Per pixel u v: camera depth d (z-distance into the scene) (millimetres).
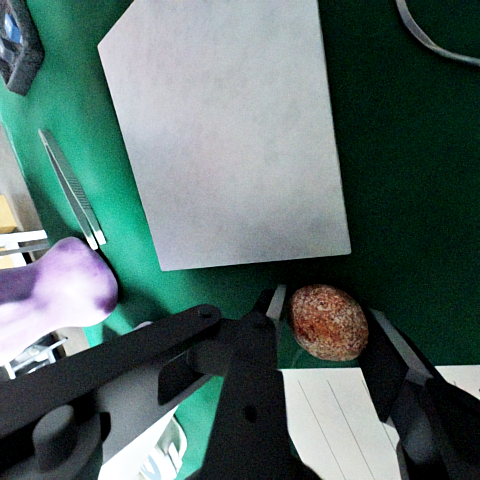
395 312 79
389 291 78
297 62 56
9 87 155
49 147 153
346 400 97
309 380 104
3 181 2062
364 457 100
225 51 64
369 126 69
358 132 71
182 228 91
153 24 73
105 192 147
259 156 67
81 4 116
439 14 57
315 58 54
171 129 81
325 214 62
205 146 75
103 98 125
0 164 1994
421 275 72
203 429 162
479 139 59
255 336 51
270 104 62
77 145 150
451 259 68
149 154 89
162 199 92
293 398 112
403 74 63
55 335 2455
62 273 140
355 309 67
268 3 56
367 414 94
